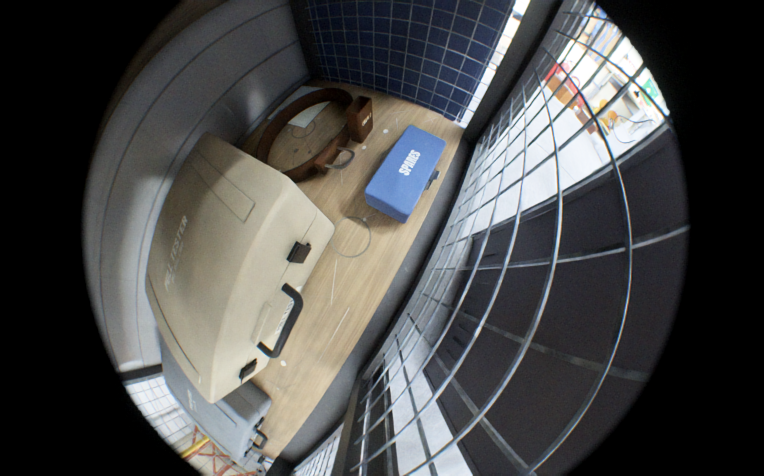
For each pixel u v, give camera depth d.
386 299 0.366
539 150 0.620
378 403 0.198
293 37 0.290
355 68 0.469
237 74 0.240
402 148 0.334
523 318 0.190
